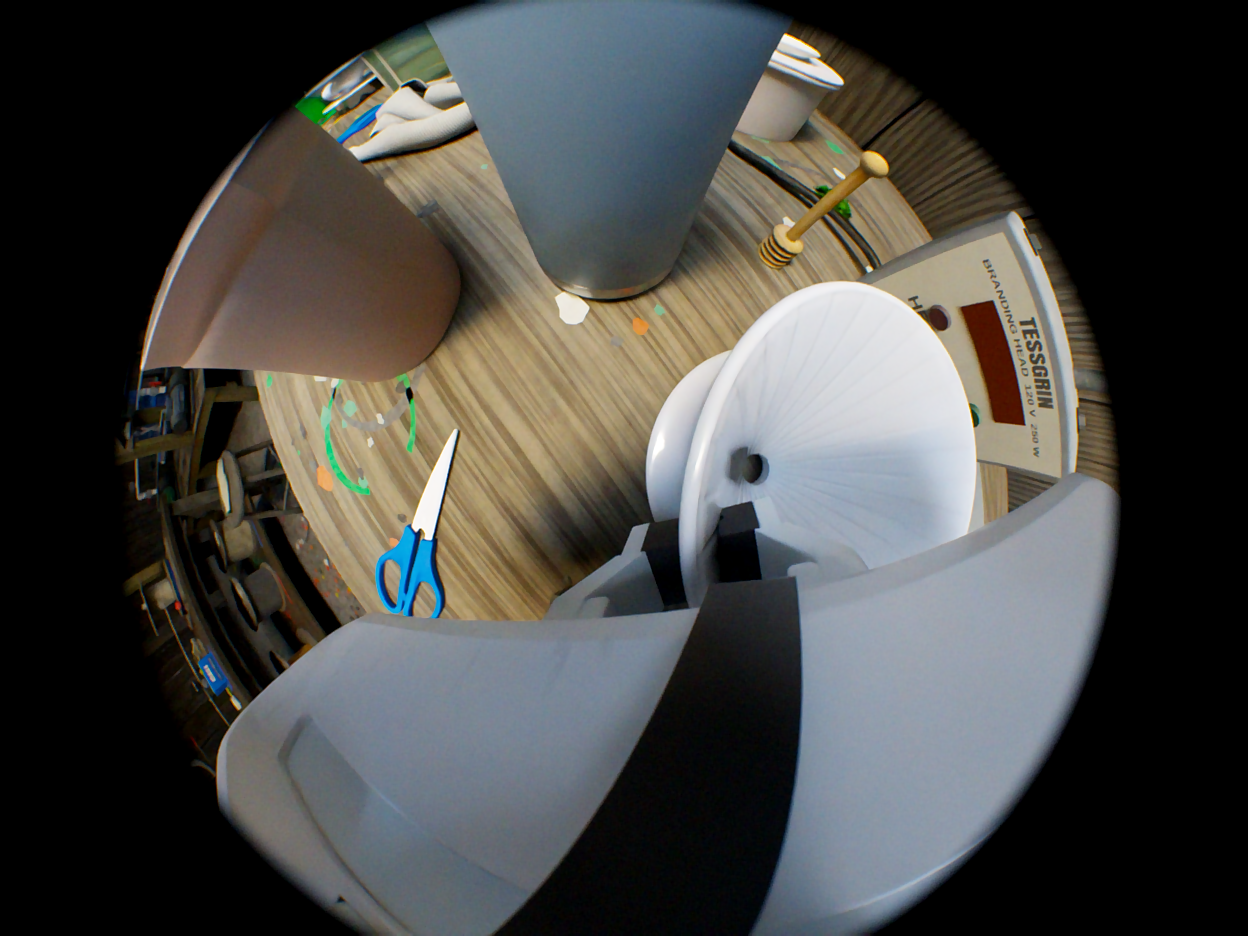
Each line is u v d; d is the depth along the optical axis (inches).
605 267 4.23
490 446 6.44
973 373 2.88
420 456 6.44
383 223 2.45
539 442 6.45
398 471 6.49
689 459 2.25
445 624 2.14
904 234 5.04
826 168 4.70
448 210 5.17
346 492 6.56
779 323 2.05
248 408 35.77
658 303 5.91
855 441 3.93
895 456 3.41
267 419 5.98
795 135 4.38
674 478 5.07
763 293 5.84
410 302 4.04
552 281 5.77
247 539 31.55
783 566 2.28
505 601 7.16
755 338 2.03
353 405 6.10
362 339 3.71
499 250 5.54
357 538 6.81
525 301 5.84
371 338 3.88
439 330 5.56
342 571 7.01
